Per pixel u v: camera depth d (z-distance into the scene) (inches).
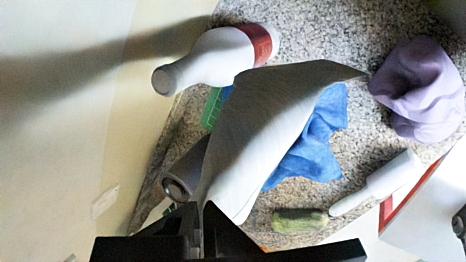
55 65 8.95
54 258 20.47
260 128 6.21
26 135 9.70
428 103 12.49
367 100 17.37
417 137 14.51
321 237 25.00
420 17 13.38
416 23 13.65
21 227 13.06
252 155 5.56
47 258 19.05
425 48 12.69
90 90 11.96
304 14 16.70
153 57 15.06
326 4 15.74
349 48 16.39
